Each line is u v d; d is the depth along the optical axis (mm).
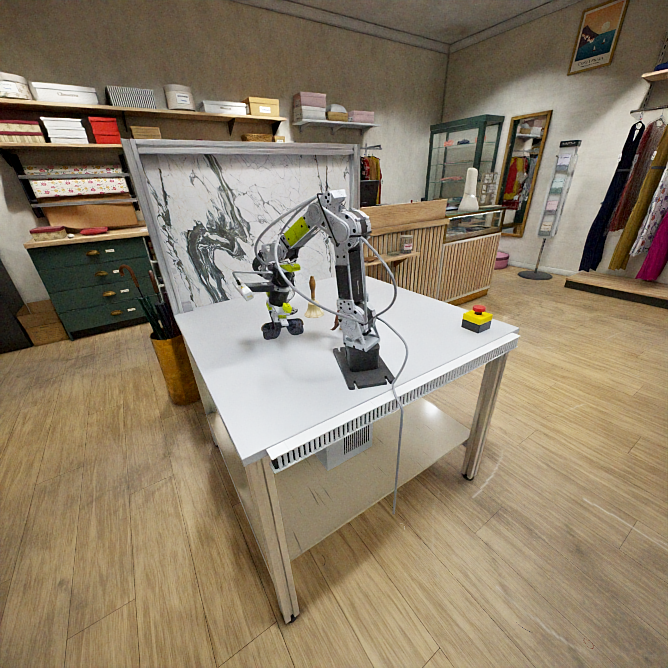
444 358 898
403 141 4658
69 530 1267
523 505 1286
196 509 1328
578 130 3569
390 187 4836
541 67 3687
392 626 955
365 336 855
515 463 1473
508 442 1590
